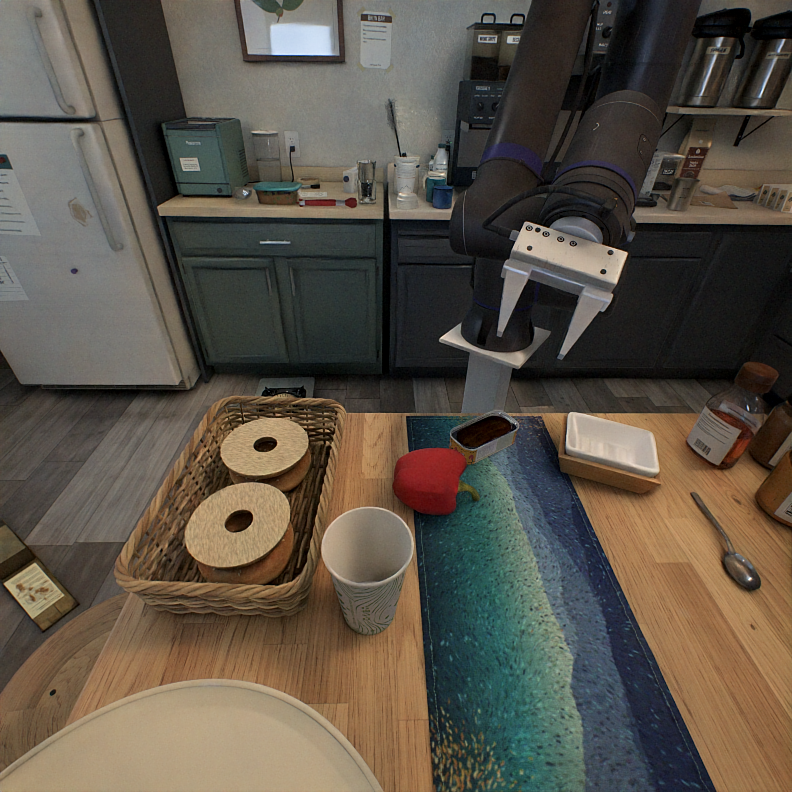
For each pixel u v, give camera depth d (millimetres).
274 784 247
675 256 1960
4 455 1875
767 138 2242
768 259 1983
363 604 370
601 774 335
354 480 578
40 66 1374
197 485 525
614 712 368
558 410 2212
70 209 1625
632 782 332
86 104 1446
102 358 2007
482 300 1094
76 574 1437
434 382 2394
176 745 260
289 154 2156
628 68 758
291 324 2172
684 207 1882
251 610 413
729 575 476
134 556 416
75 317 1883
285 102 2104
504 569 474
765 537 517
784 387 2095
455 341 1168
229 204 1848
